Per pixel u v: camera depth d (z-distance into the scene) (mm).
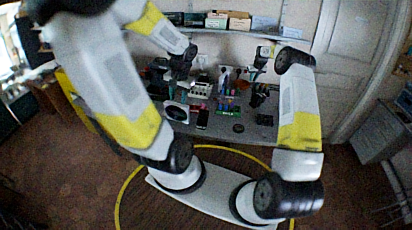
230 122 708
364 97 1050
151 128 221
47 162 823
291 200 170
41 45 1029
